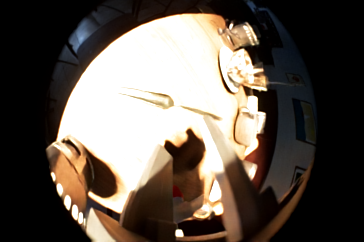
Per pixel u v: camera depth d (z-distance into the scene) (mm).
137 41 85
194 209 118
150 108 117
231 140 262
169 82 125
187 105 148
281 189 257
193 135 165
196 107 159
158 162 53
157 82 115
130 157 109
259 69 158
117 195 98
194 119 161
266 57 1117
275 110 722
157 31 95
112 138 93
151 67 106
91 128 73
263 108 897
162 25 95
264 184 476
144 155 121
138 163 117
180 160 158
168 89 126
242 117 231
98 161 81
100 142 83
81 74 338
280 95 746
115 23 170
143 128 115
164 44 107
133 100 102
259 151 687
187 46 129
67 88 234
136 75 98
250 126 199
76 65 241
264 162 579
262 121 335
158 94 115
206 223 548
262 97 987
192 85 147
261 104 951
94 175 75
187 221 658
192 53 137
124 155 104
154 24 88
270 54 931
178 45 120
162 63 113
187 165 170
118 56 77
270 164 503
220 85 190
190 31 125
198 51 143
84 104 62
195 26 128
